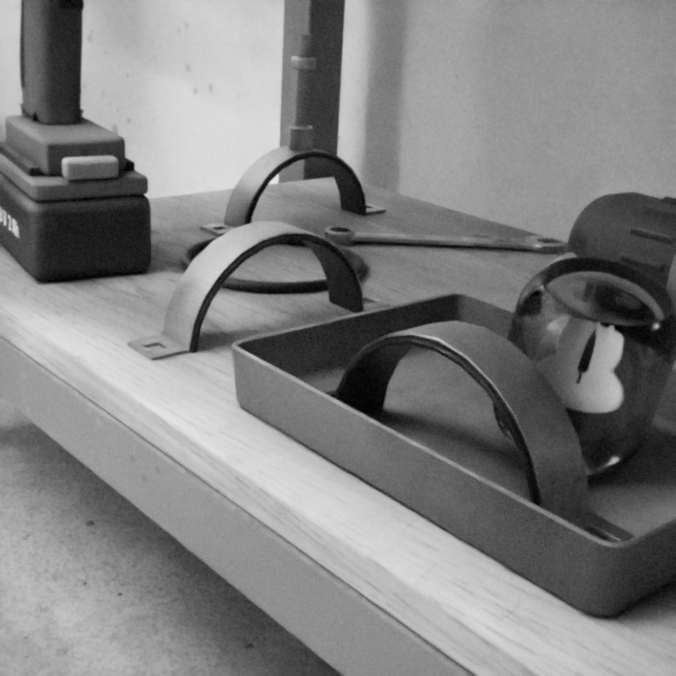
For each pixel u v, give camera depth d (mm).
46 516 724
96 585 650
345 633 383
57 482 769
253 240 544
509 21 854
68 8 615
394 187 995
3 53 1616
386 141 992
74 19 639
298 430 438
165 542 700
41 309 586
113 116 1387
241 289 633
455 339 399
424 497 384
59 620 614
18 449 815
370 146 1011
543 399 386
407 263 710
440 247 754
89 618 618
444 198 947
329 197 888
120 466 503
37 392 565
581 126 819
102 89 1397
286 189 909
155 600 638
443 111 929
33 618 615
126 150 1377
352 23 999
